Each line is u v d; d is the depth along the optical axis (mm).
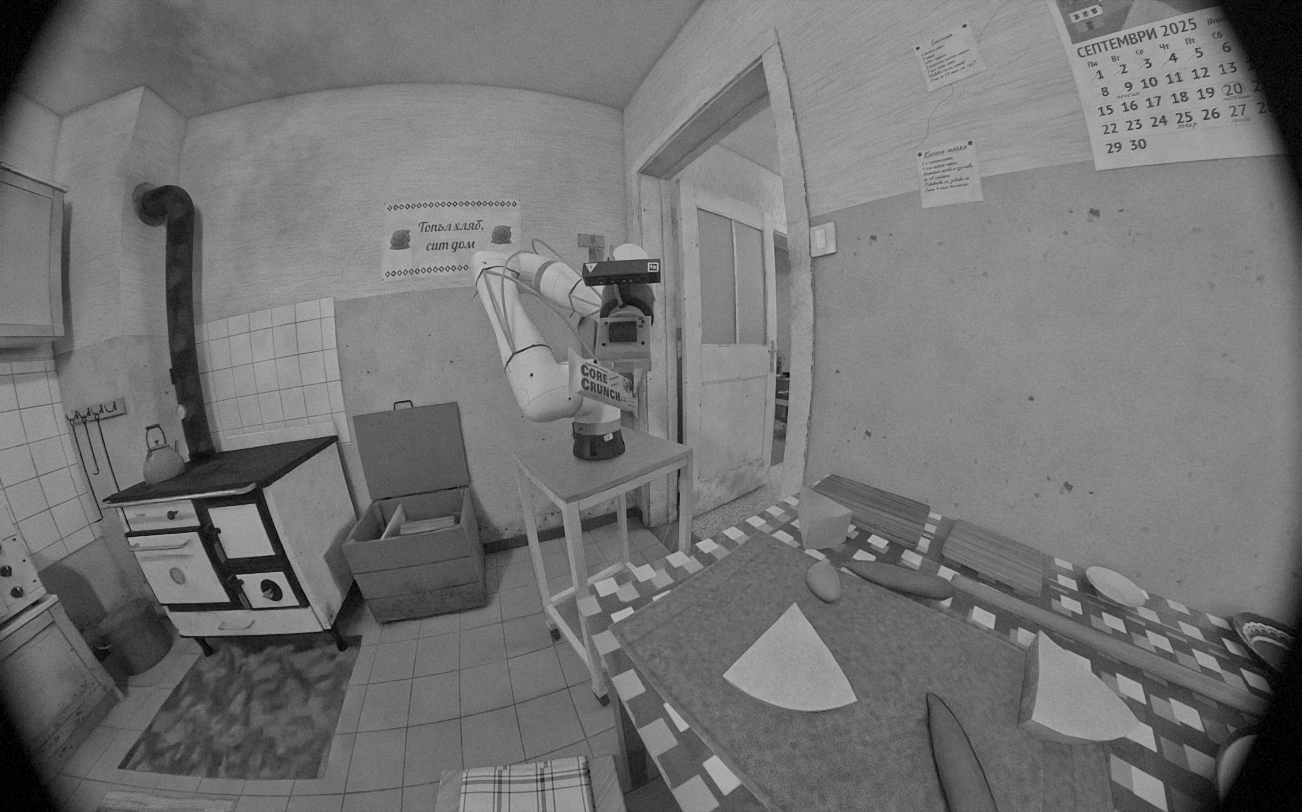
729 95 794
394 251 1086
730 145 1811
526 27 780
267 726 310
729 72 719
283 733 325
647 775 520
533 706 719
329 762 332
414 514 1270
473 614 1084
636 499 1939
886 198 461
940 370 434
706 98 848
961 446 401
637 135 1360
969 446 386
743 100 811
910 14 234
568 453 839
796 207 670
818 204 620
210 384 652
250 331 755
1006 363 310
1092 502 166
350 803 263
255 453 724
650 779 508
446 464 1342
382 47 623
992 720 96
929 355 452
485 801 233
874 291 544
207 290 584
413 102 932
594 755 577
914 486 498
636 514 1939
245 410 780
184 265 426
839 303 633
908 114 348
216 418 685
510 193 1297
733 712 203
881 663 207
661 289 1575
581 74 1131
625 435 991
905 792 88
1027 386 277
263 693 392
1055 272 204
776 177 2153
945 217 361
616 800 265
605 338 465
